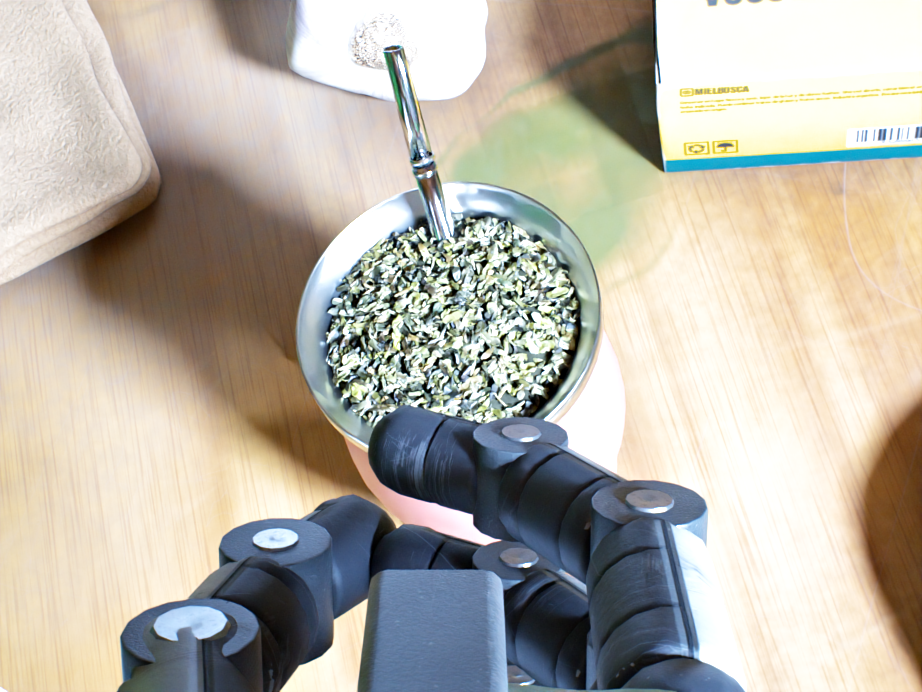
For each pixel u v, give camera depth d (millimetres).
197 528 521
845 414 499
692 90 502
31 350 562
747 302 522
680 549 226
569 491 249
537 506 253
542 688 182
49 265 577
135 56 611
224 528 520
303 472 523
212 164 583
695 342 519
